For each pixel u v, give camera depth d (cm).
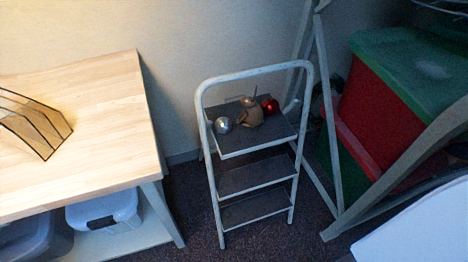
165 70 109.6
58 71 87.3
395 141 93.1
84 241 115.6
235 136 95.7
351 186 127.5
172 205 149.8
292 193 126.0
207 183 159.5
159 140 144.6
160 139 144.2
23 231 89.3
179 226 142.2
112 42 91.6
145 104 77.3
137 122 72.6
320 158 150.9
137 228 121.4
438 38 101.3
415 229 40.6
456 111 56.7
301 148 106.4
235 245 136.7
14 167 61.7
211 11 96.1
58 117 65.3
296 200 154.1
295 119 178.6
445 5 139.4
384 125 96.6
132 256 131.0
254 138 95.4
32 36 79.1
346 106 116.9
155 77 110.6
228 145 92.9
